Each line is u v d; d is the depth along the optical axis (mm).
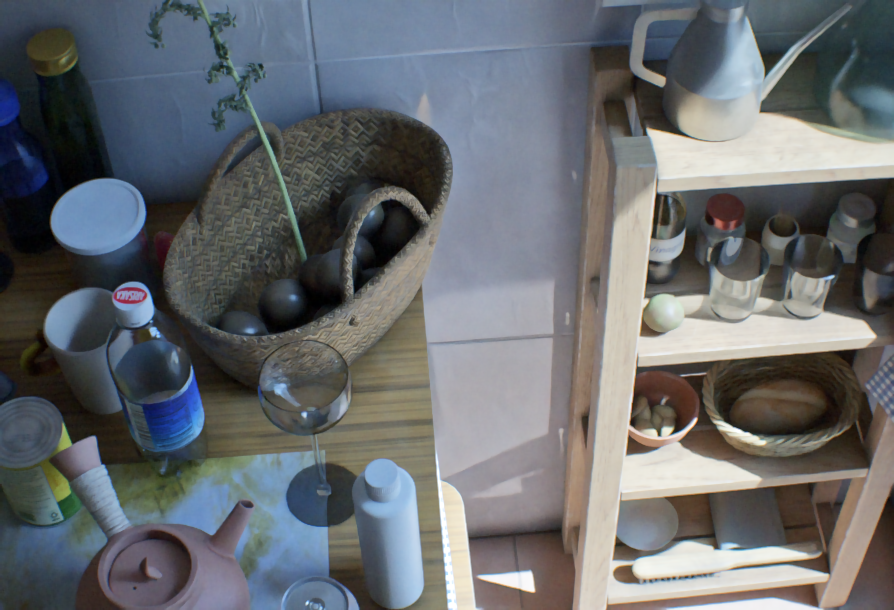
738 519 2043
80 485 1222
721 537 2028
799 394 1807
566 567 2137
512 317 1789
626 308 1510
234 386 1418
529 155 1581
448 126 1540
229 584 1191
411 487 1152
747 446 1792
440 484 1699
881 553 2130
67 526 1318
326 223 1544
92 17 1390
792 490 2091
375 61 1464
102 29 1402
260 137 1392
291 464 1358
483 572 2135
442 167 1445
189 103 1486
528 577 2128
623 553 2036
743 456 1811
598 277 1676
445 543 1649
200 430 1327
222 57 1312
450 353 1834
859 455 1805
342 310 1325
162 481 1349
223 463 1360
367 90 1493
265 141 1394
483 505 2110
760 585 2003
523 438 1988
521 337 1820
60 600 1269
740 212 1596
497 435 1978
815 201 1670
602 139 1509
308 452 1366
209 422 1391
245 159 1449
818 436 1757
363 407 1398
